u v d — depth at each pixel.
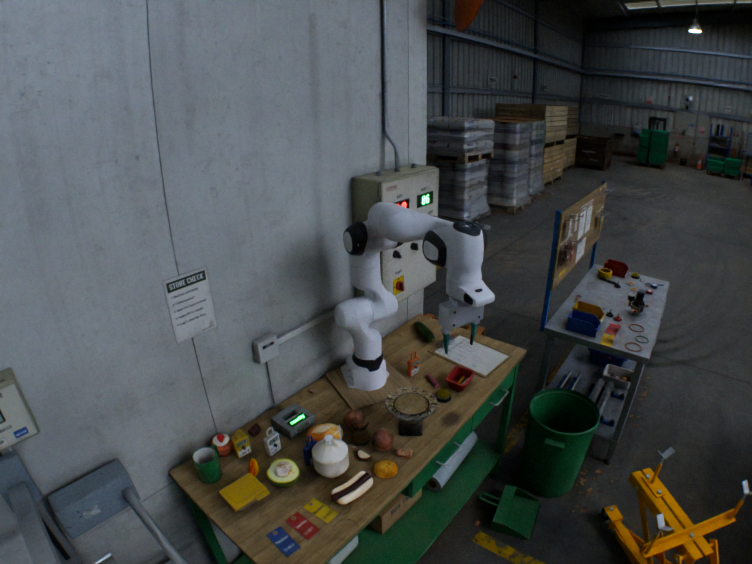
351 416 1.494
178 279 1.214
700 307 4.111
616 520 1.846
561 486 2.093
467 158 6.377
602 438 2.291
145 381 1.188
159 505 1.290
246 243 1.387
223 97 1.191
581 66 16.265
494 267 5.266
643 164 14.367
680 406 2.719
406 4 1.707
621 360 2.818
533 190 8.799
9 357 0.856
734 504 1.866
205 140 1.183
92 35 0.851
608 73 15.752
